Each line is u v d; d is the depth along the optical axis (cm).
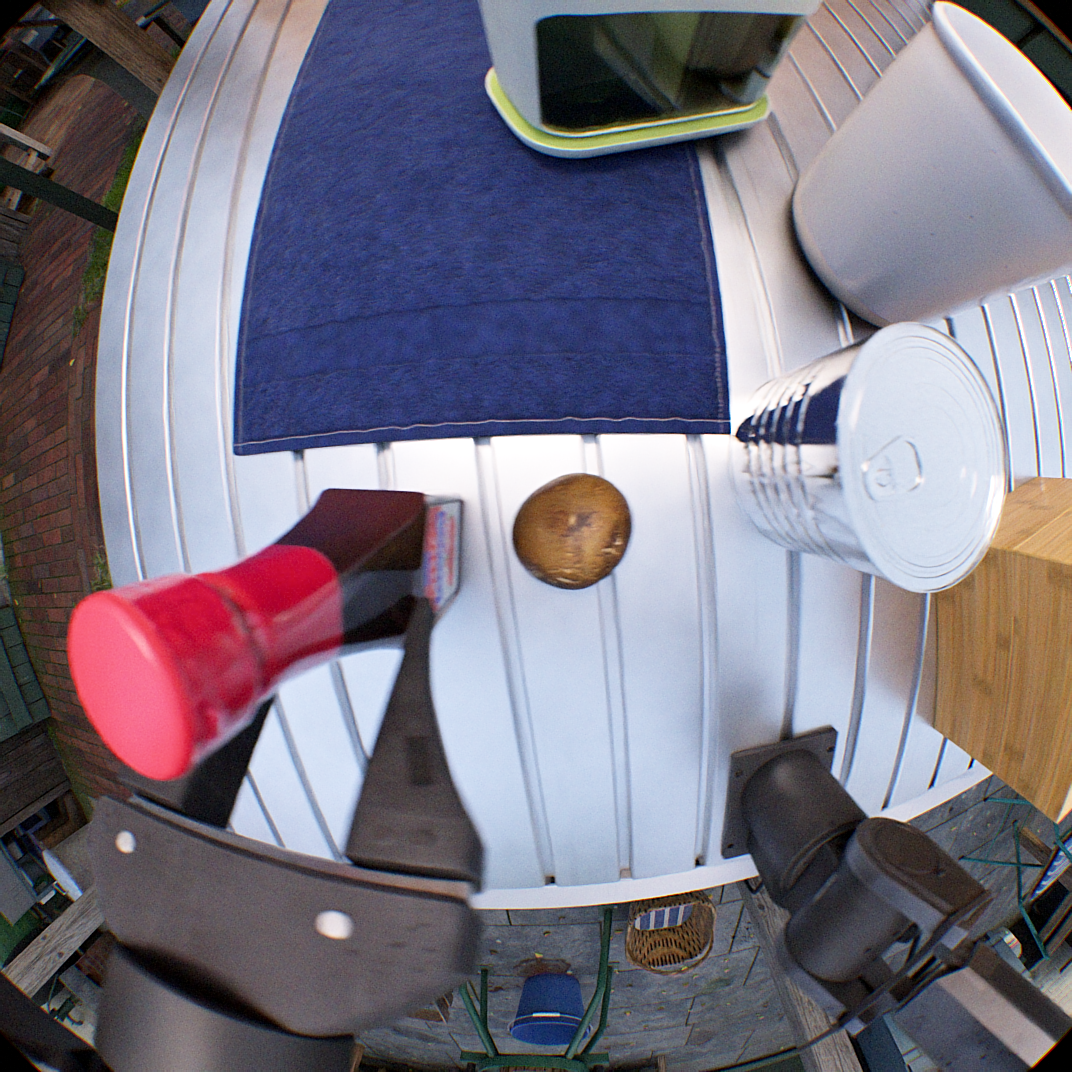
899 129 9.0
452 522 21.3
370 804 8.7
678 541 24.1
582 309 22.5
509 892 28.1
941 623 23.1
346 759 27.0
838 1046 30.7
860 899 11.9
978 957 6.0
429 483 24.5
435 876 8.1
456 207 22.0
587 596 24.7
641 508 24.0
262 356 23.7
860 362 12.4
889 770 25.1
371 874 8.0
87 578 111.0
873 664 24.3
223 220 23.0
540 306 22.6
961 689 21.1
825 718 24.9
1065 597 11.6
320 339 23.4
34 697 115.3
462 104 20.9
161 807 8.3
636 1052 130.8
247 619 7.7
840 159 13.7
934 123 7.1
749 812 23.5
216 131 21.8
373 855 7.7
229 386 24.4
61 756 127.5
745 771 25.0
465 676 25.7
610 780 26.0
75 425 104.7
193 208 22.9
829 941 12.1
